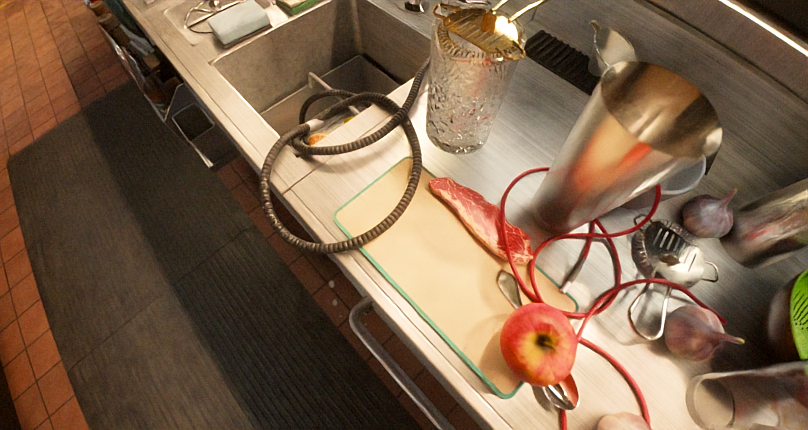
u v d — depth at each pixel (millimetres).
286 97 604
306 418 899
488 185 361
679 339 262
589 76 440
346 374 955
